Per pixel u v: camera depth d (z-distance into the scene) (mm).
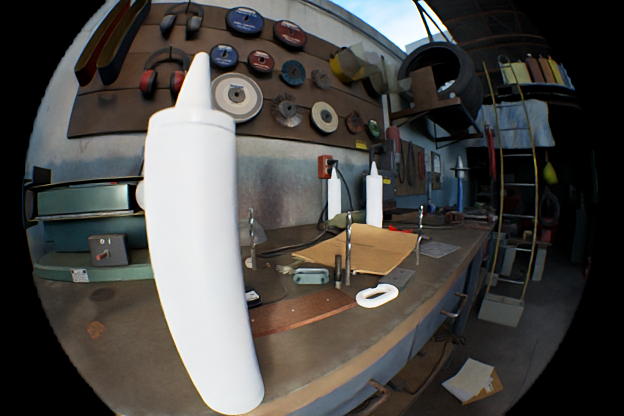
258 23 637
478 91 952
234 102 612
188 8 460
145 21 388
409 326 215
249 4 646
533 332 638
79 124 334
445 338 765
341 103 962
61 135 293
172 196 71
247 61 671
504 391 346
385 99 1225
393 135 1025
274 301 255
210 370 78
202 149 76
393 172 987
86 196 214
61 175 317
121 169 473
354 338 176
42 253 229
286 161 828
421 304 223
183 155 72
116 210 254
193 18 451
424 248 452
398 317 203
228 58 595
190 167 74
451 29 2843
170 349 136
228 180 90
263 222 783
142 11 301
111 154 446
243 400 86
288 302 243
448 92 907
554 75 647
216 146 81
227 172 89
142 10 296
